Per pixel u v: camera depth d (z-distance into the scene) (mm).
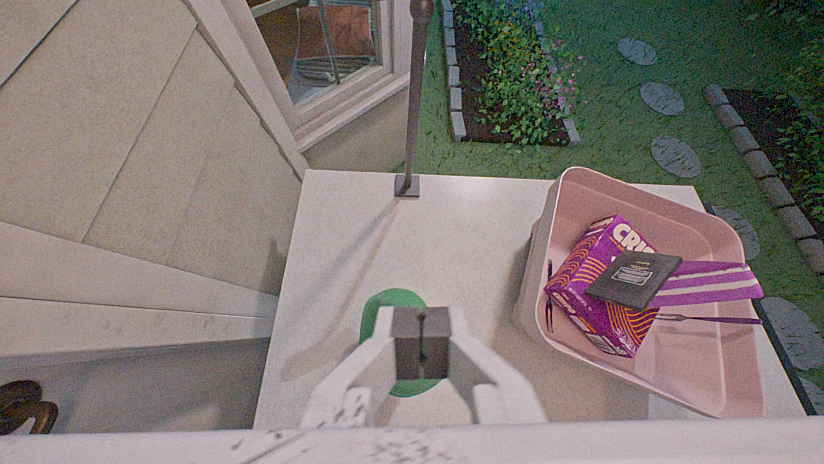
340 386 60
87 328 286
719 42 2610
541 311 500
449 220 611
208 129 486
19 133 248
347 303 516
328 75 968
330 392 59
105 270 315
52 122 271
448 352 79
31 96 256
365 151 1262
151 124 381
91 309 290
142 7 362
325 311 506
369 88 992
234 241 577
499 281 564
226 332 521
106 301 317
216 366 698
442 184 649
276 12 2153
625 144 1927
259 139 674
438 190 641
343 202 603
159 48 386
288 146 819
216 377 699
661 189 710
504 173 1712
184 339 418
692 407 343
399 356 80
